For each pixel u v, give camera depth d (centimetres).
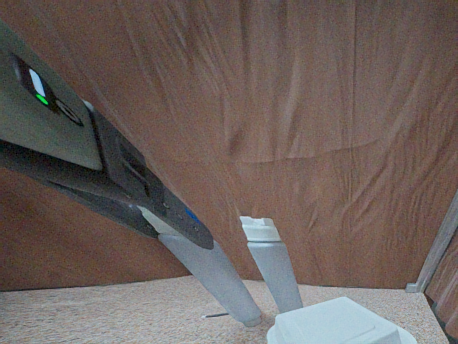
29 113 13.3
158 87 41.4
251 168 42.5
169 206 18.8
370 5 28.8
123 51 40.8
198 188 50.7
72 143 14.2
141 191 17.0
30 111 13.3
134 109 44.7
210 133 41.3
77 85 47.3
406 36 28.5
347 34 29.9
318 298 47.9
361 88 31.7
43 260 52.0
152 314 40.6
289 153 37.8
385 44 29.4
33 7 42.4
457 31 27.7
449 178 34.2
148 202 16.9
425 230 39.7
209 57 35.8
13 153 15.6
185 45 36.0
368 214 40.4
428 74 29.2
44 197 52.3
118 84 43.3
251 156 41.2
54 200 53.0
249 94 36.2
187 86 38.7
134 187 16.3
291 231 48.8
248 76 35.1
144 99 43.5
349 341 16.5
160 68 39.3
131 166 17.4
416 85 29.7
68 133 14.1
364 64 30.7
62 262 53.4
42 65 14.1
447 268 37.0
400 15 28.2
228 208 51.4
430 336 28.3
